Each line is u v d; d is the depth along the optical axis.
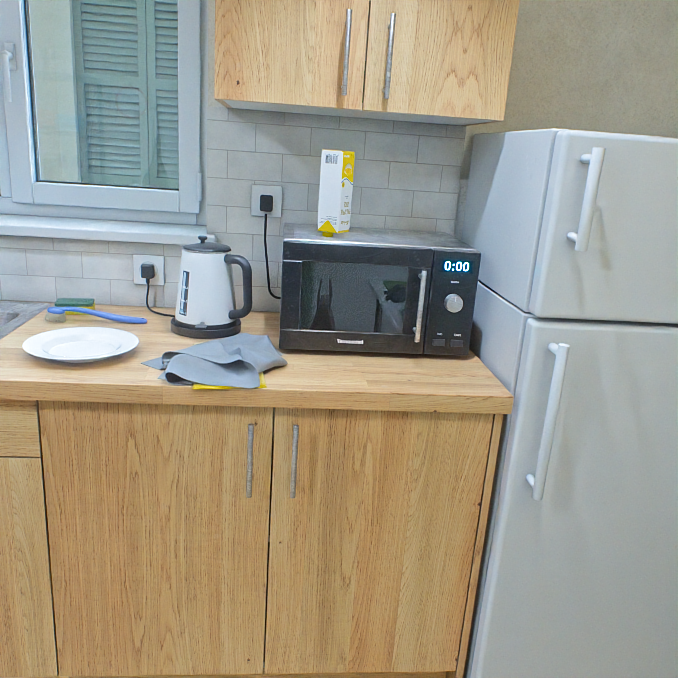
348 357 1.500
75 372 1.286
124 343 1.423
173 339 1.542
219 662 1.507
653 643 1.539
